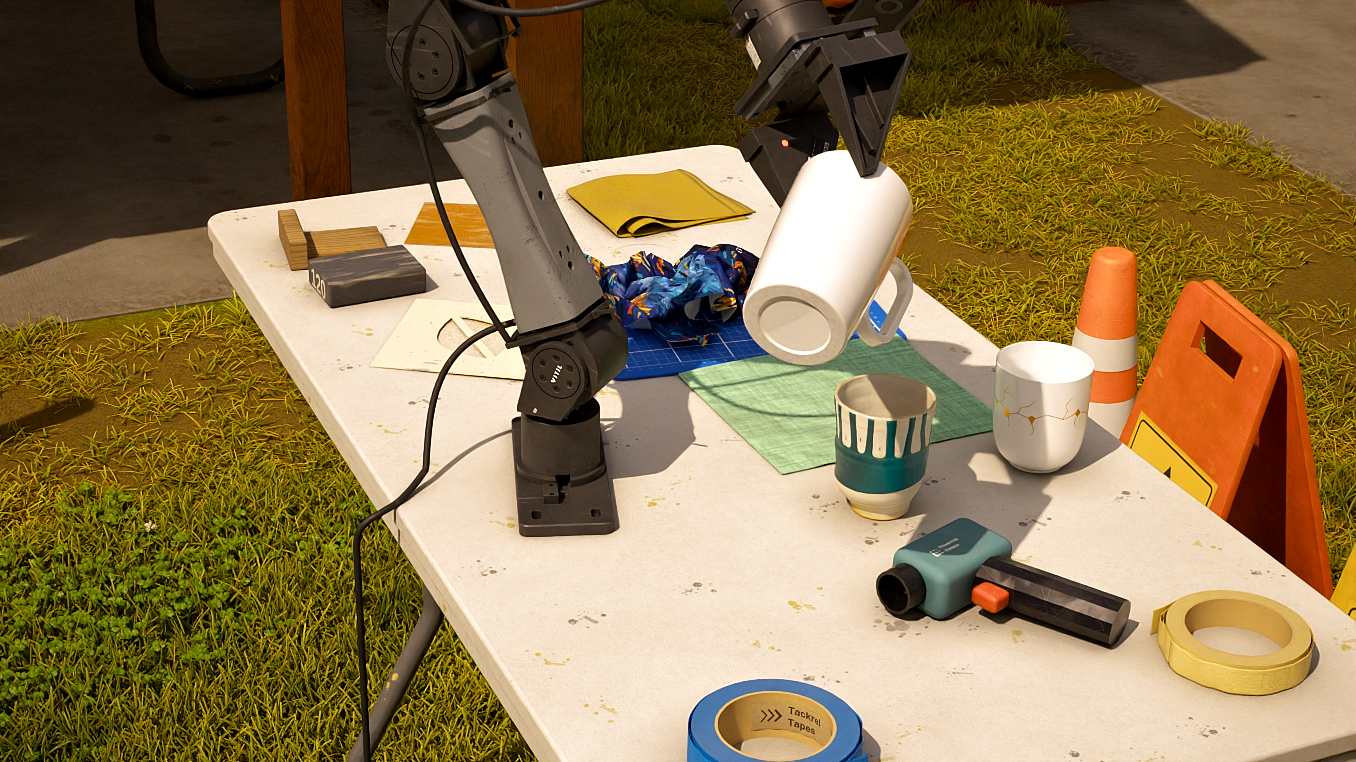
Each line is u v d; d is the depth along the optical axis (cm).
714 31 539.3
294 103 393.8
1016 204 443.1
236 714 274.8
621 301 210.9
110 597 306.1
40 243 416.2
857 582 171.7
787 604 168.7
